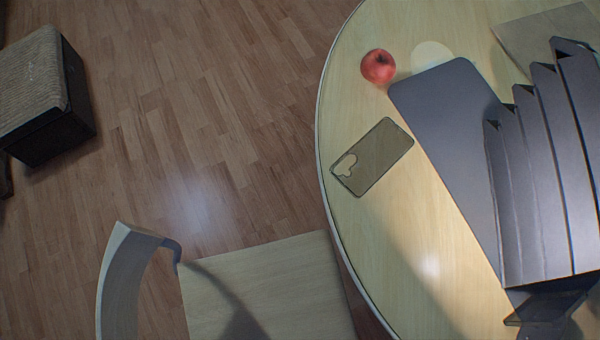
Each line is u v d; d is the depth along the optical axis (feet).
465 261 2.013
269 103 5.268
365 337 4.089
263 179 4.855
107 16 6.121
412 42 2.594
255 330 2.805
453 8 2.725
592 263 1.177
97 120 5.291
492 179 2.124
